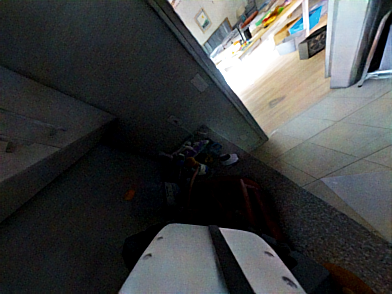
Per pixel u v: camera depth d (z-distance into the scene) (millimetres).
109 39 418
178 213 136
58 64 426
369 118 787
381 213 556
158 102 626
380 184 604
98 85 502
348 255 181
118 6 374
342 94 990
